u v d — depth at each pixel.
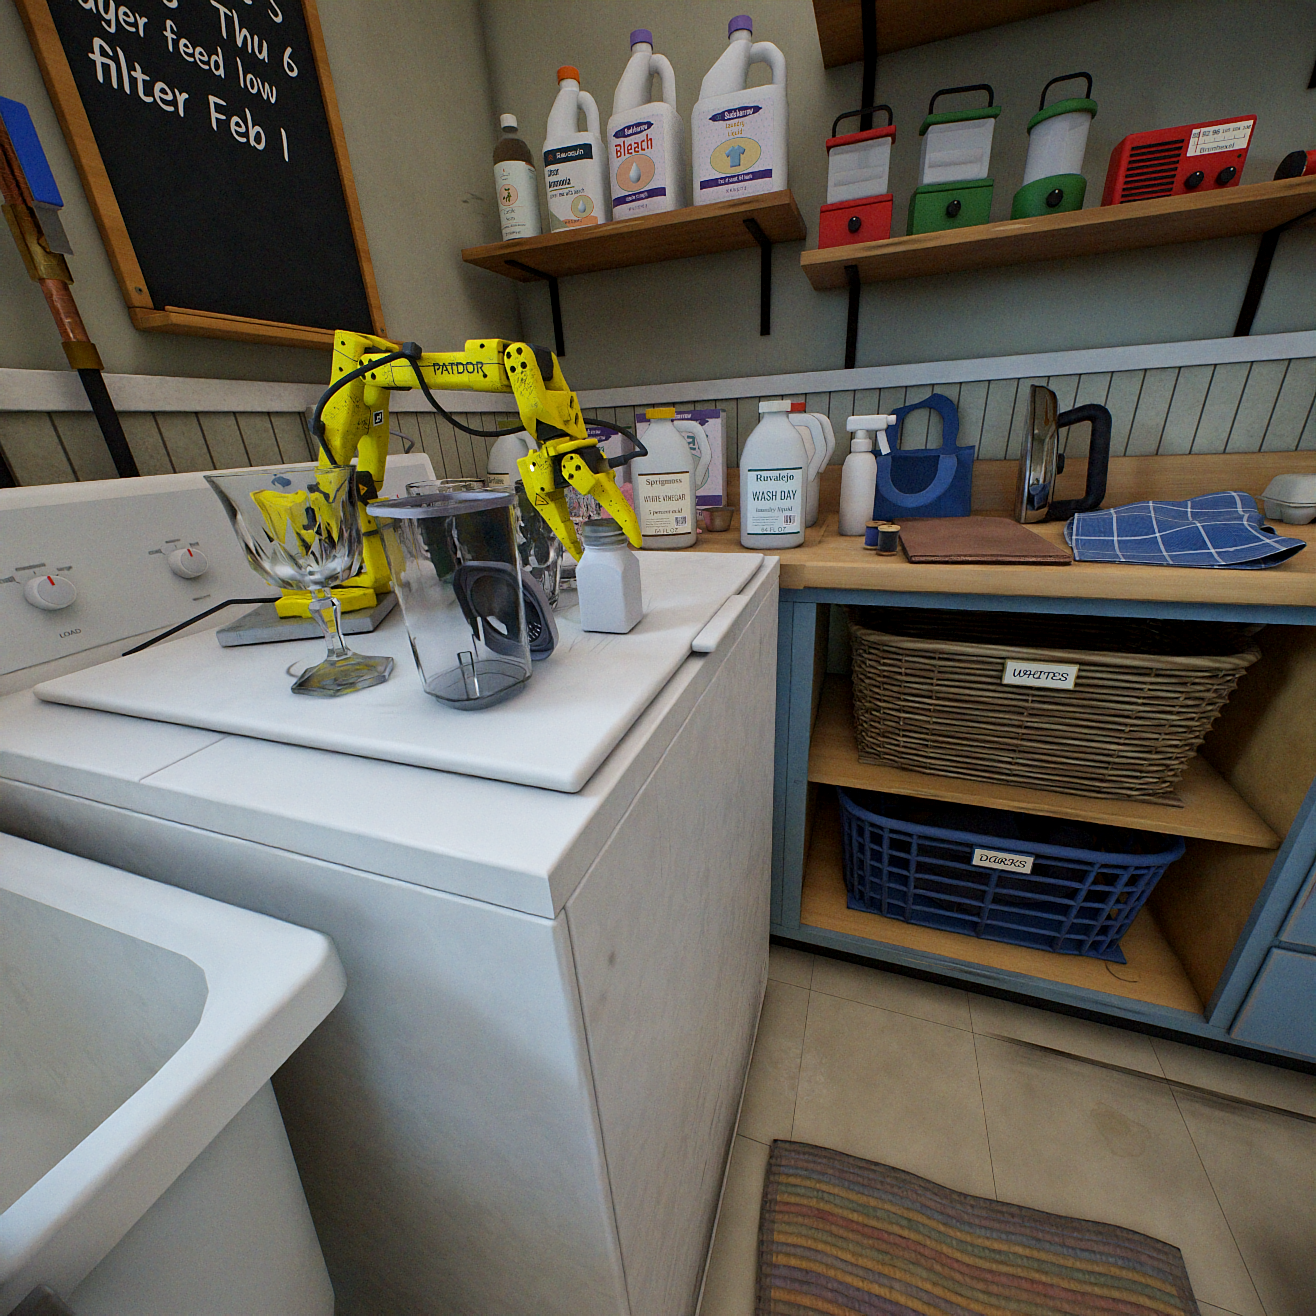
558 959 0.286
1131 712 0.870
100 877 0.359
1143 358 1.039
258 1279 0.309
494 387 0.454
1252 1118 0.943
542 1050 0.324
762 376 1.257
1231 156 0.821
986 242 0.901
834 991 1.187
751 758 0.764
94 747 0.402
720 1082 0.752
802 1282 0.784
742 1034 0.907
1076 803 0.944
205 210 0.738
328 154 0.888
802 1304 0.765
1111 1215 0.840
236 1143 0.285
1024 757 0.955
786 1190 0.878
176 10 0.692
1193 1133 0.928
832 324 1.188
